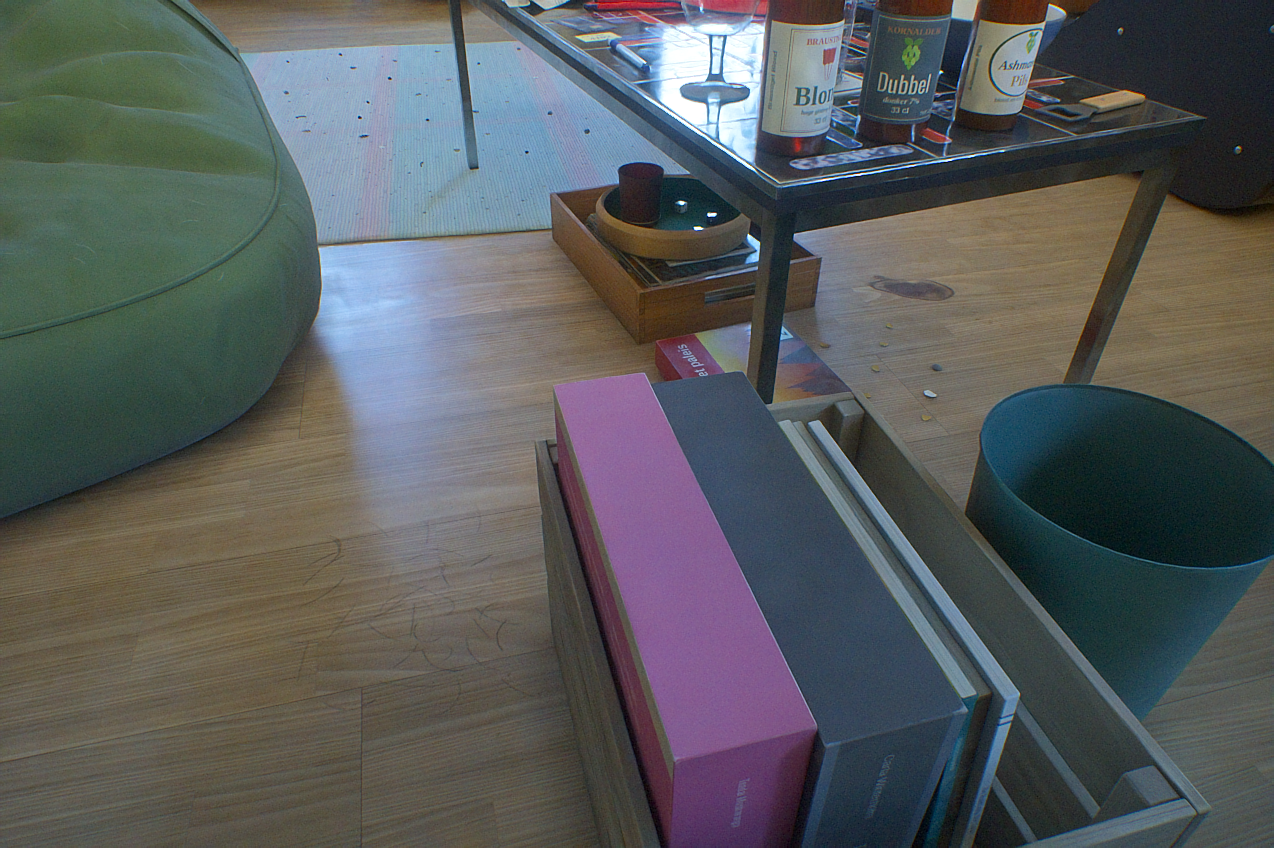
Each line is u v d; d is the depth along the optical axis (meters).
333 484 0.950
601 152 1.841
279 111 2.076
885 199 0.686
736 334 1.127
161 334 0.840
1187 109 1.588
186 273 0.873
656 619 0.409
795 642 0.402
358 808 0.644
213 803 0.647
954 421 1.052
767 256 0.678
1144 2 1.633
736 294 1.275
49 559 0.854
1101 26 1.739
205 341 0.880
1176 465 0.646
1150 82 1.653
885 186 0.673
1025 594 0.521
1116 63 1.721
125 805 0.646
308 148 1.855
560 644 0.700
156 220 0.903
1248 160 1.493
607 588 0.463
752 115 0.773
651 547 0.448
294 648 0.766
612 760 0.458
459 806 0.646
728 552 0.445
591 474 0.497
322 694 0.726
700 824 0.387
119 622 0.789
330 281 1.352
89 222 0.873
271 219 0.986
